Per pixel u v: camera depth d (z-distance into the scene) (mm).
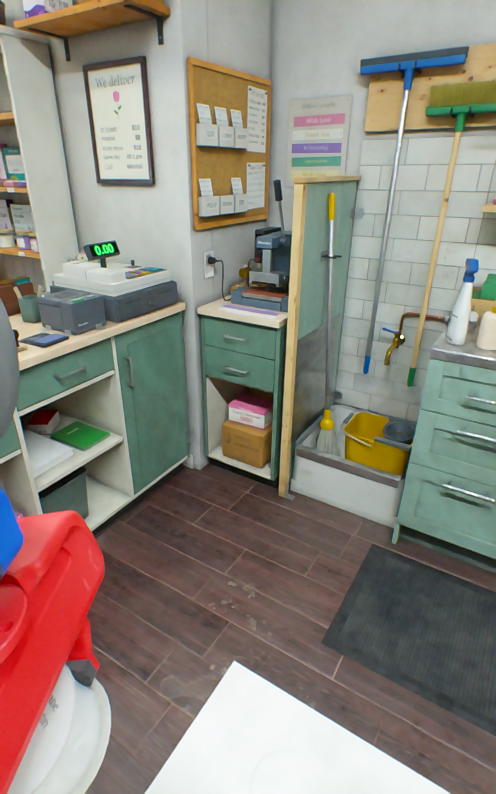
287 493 2275
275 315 1943
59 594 291
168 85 1725
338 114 2037
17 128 1922
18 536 225
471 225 1923
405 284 2156
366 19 1857
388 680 1450
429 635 1586
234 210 2082
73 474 1976
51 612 281
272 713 538
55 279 1906
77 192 2185
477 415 1584
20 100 1897
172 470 2427
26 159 1977
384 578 1809
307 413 2285
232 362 2104
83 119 2002
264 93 2102
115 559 1908
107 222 2154
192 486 2348
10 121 2037
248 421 2303
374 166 2037
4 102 2186
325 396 2234
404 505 1879
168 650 1544
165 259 2049
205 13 1696
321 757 497
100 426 2029
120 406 1899
